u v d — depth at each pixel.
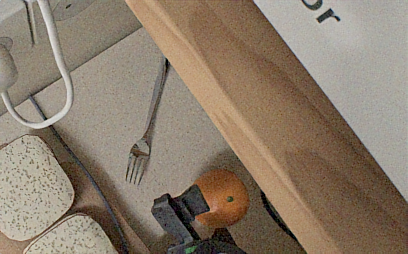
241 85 0.155
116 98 0.635
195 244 0.486
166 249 0.601
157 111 0.632
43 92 0.637
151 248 0.601
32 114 0.632
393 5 0.099
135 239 0.586
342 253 0.146
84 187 0.597
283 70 0.155
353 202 0.148
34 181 0.575
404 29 0.100
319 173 0.150
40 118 0.631
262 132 0.152
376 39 0.108
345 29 0.115
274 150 0.151
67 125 0.629
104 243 0.562
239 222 0.607
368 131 0.130
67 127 0.629
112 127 0.628
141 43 0.649
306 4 0.122
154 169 0.619
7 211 0.568
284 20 0.135
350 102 0.130
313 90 0.154
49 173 0.576
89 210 0.592
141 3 0.170
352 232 0.146
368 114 0.126
